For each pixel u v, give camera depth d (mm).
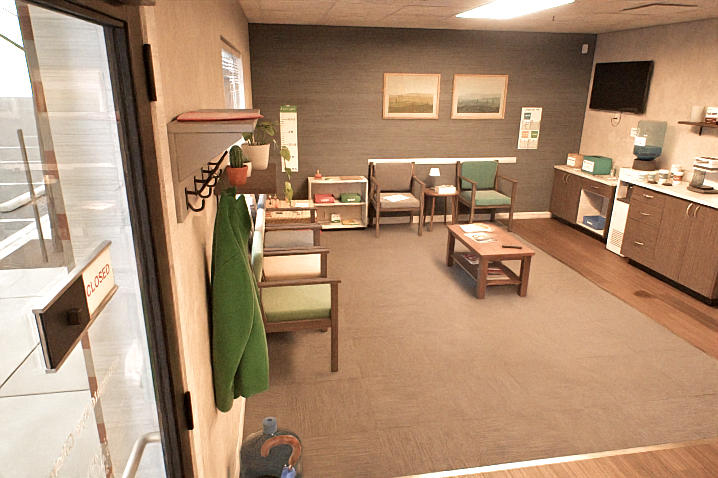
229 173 1976
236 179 1980
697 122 4661
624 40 5725
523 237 6006
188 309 1311
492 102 6230
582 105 6462
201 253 1567
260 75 5676
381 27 5735
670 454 2527
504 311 4073
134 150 924
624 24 5191
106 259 743
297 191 6177
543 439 2621
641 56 5471
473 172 6349
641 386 3090
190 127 1125
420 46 5877
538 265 5104
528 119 6373
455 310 4080
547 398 2961
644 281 4728
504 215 6761
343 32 5682
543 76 6249
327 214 6307
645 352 3483
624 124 5781
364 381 3104
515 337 3662
